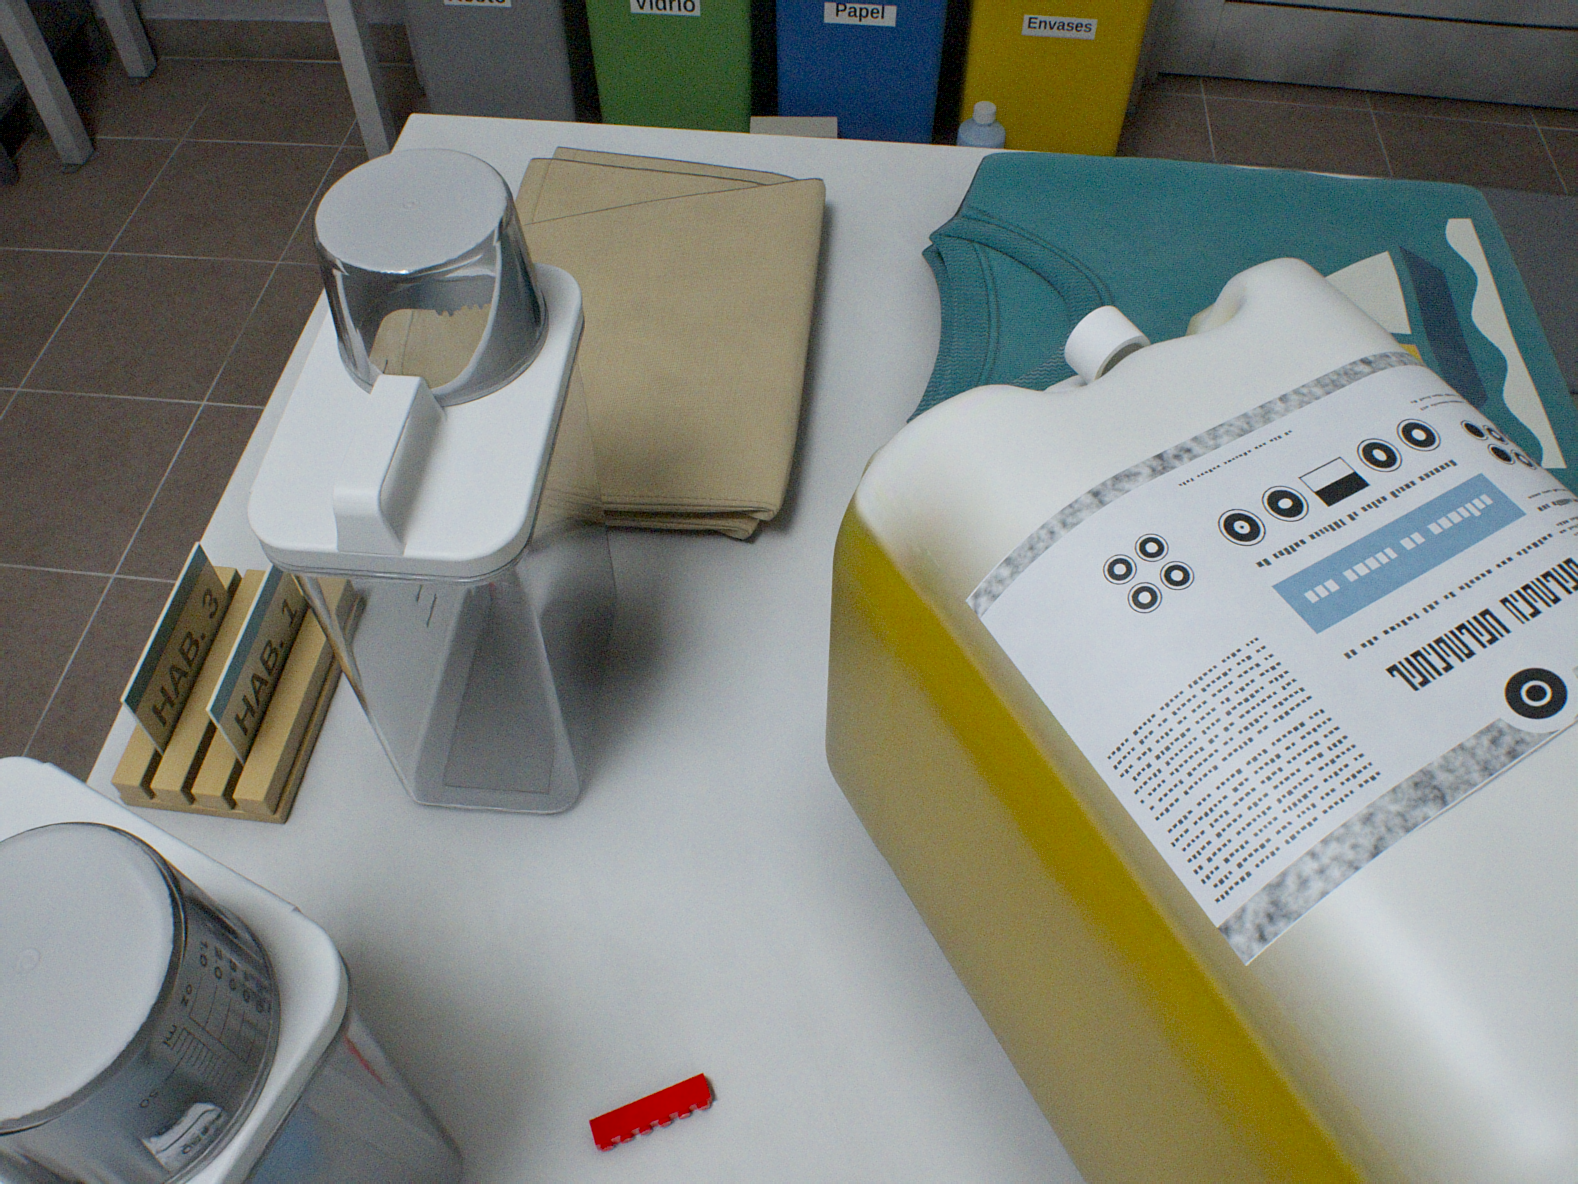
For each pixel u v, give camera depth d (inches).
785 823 21.66
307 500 16.16
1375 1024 10.58
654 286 28.42
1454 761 11.39
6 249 82.16
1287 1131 11.11
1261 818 11.52
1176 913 11.92
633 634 24.07
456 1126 18.76
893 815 17.64
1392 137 87.77
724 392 26.26
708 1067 19.24
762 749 22.54
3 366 75.31
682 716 22.97
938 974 20.07
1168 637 12.50
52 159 88.22
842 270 30.42
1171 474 13.55
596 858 21.31
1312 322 15.06
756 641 23.95
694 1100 18.65
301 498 16.18
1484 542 12.92
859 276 30.28
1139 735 12.34
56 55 96.65
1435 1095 10.20
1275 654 12.15
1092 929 12.97
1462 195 29.26
